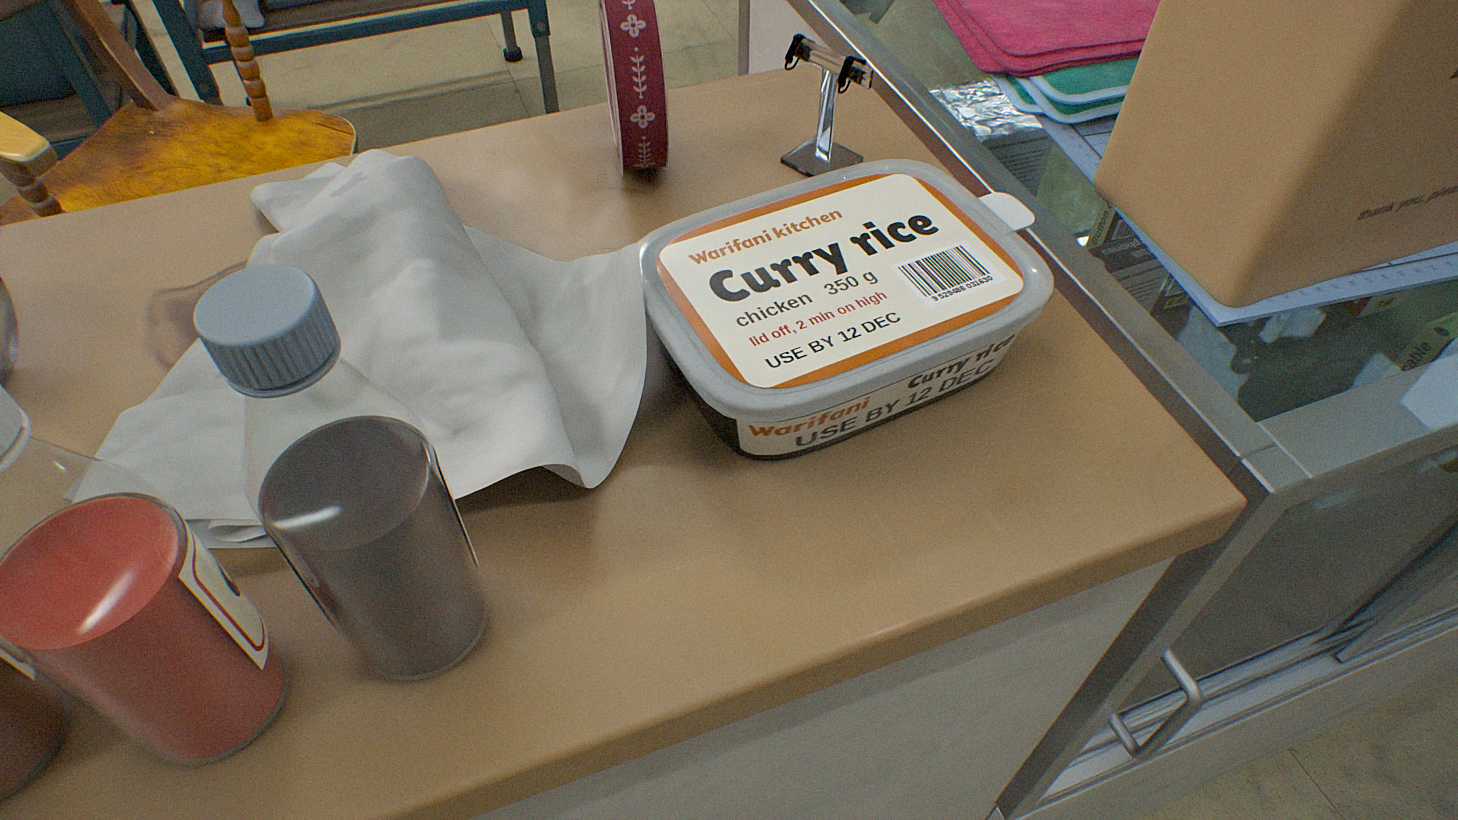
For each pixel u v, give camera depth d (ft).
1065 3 2.011
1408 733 4.023
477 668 1.103
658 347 1.453
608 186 1.728
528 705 1.073
